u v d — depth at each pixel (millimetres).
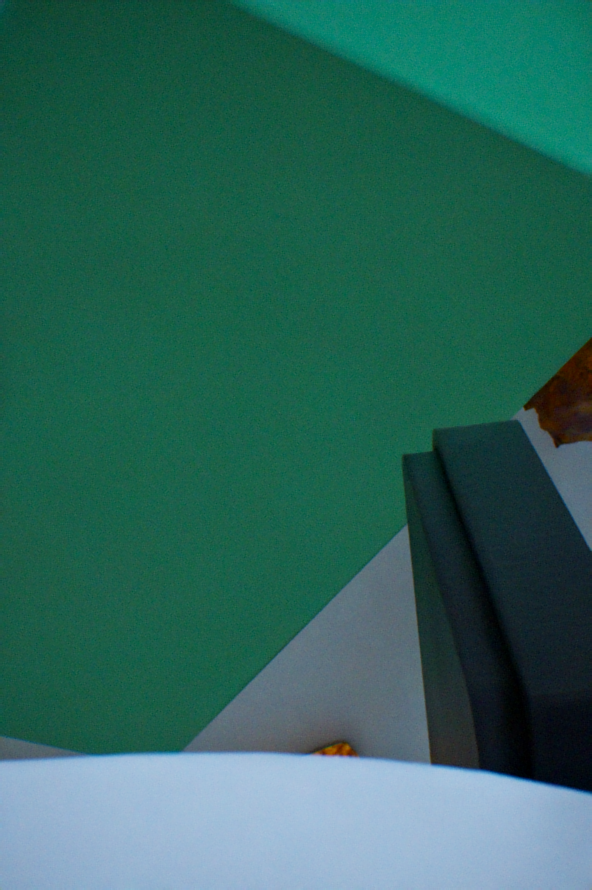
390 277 245
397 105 221
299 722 562
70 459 266
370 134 224
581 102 247
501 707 63
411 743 583
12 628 298
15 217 227
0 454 263
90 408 257
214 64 212
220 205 230
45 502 273
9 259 232
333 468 276
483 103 226
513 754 62
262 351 253
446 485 89
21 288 237
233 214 232
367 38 218
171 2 204
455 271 246
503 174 233
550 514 79
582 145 236
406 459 94
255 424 265
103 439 263
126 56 209
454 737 76
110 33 207
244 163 225
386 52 219
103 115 216
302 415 265
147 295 241
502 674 65
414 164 229
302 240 237
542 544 75
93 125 217
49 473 268
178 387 256
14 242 230
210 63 212
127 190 226
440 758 91
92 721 325
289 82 216
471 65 232
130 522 280
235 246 236
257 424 265
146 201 228
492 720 63
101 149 220
